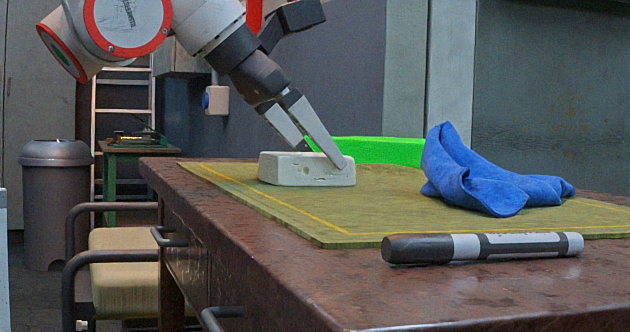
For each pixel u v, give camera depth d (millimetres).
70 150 3448
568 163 1530
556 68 1498
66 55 687
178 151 3625
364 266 411
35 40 4026
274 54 2096
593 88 1536
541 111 1494
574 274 402
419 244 411
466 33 1419
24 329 2541
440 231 515
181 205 706
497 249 429
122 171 4713
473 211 628
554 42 1491
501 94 1457
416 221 559
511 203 622
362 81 1464
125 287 1391
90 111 4608
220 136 2834
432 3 1391
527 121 1484
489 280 384
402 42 1374
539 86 1487
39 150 3399
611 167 1572
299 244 470
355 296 343
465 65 1424
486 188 645
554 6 1484
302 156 777
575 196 814
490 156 1461
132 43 601
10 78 3999
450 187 638
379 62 1384
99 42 586
